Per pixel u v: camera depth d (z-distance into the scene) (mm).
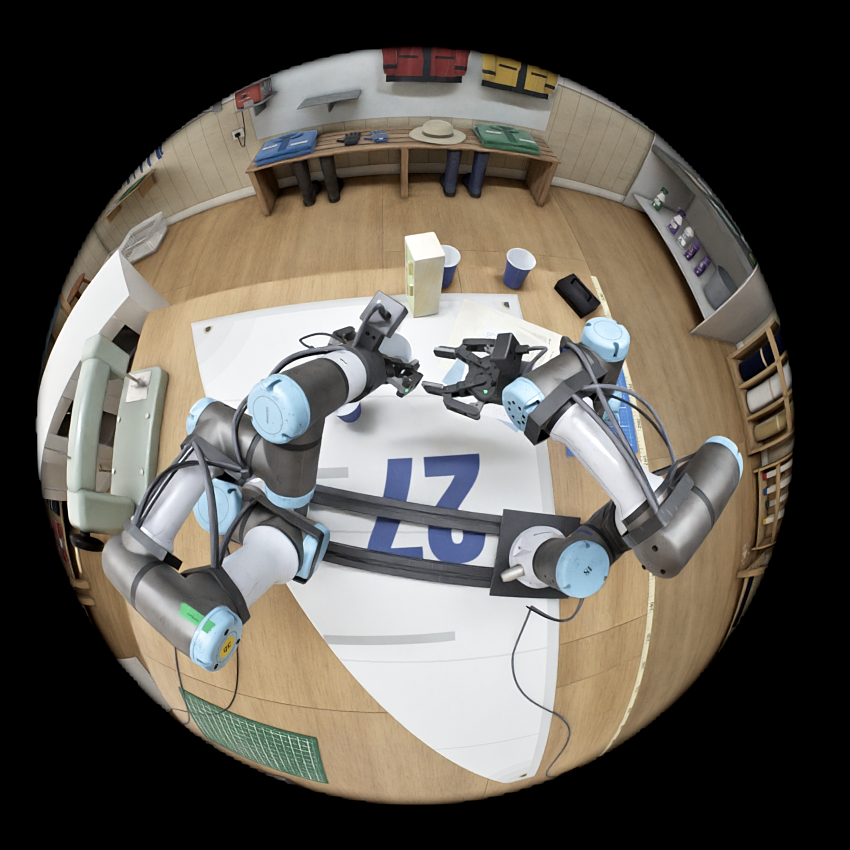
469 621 616
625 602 619
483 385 489
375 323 373
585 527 470
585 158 1552
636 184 1621
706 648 1004
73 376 629
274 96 973
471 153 1672
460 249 1632
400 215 1703
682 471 278
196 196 1622
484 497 687
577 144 1439
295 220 1698
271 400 269
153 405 682
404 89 1128
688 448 1363
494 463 707
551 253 1655
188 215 1768
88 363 462
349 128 1417
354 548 617
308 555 423
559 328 803
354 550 615
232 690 537
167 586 218
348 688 566
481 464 706
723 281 1332
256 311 801
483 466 705
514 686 569
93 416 476
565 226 1736
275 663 574
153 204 1471
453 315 802
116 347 551
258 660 572
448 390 504
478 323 797
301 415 279
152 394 689
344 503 639
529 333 793
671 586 1172
